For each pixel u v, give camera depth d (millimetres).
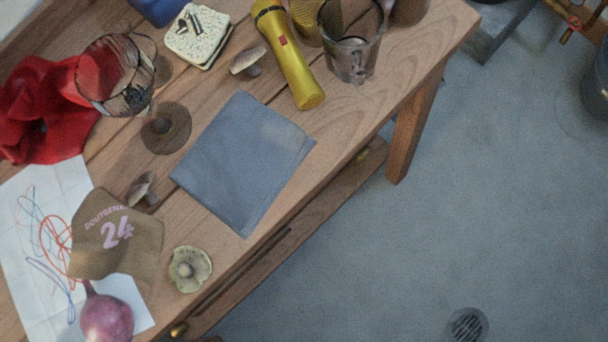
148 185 544
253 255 1208
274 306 1304
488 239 1335
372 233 1373
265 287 1329
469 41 1514
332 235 1379
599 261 1264
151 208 570
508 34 1564
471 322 1239
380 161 1295
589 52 1557
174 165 591
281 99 617
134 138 610
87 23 696
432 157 1452
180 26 621
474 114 1497
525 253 1306
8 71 643
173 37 617
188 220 561
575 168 1395
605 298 1213
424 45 634
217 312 1157
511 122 1476
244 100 605
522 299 1250
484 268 1301
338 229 1385
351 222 1391
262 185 567
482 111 1499
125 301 521
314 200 1265
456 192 1402
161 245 544
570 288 1243
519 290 1262
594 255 1274
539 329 1205
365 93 612
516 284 1271
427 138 1478
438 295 1283
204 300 1165
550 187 1379
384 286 1307
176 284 515
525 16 1624
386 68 624
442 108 1514
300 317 1287
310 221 1243
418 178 1429
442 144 1466
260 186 566
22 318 511
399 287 1302
